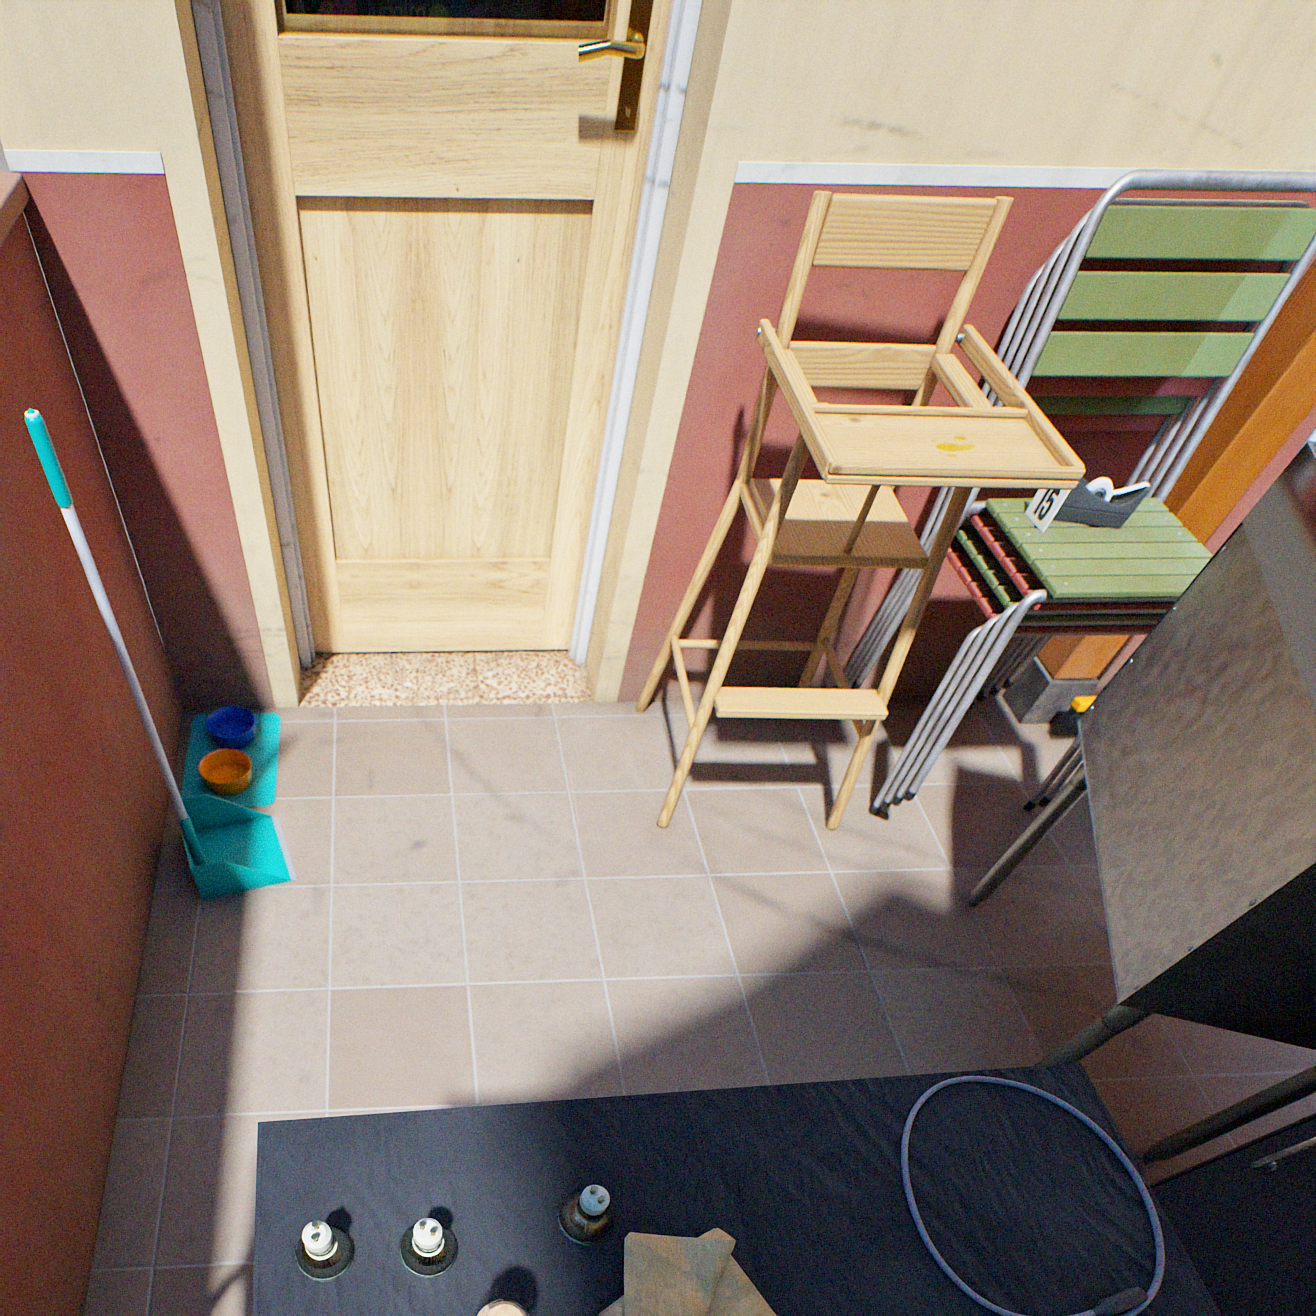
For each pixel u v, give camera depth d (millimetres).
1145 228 1261
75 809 1353
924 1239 592
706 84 1215
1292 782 931
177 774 1931
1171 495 1668
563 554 1977
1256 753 997
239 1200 1401
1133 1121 1519
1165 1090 1555
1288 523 1046
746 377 1497
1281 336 1450
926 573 1436
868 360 1390
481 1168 617
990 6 1132
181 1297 1316
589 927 1724
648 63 1300
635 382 1629
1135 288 1317
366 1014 1600
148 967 1645
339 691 2103
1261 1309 1103
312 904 1739
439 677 2142
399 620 2103
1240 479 1602
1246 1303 1123
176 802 1615
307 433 1723
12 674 1155
